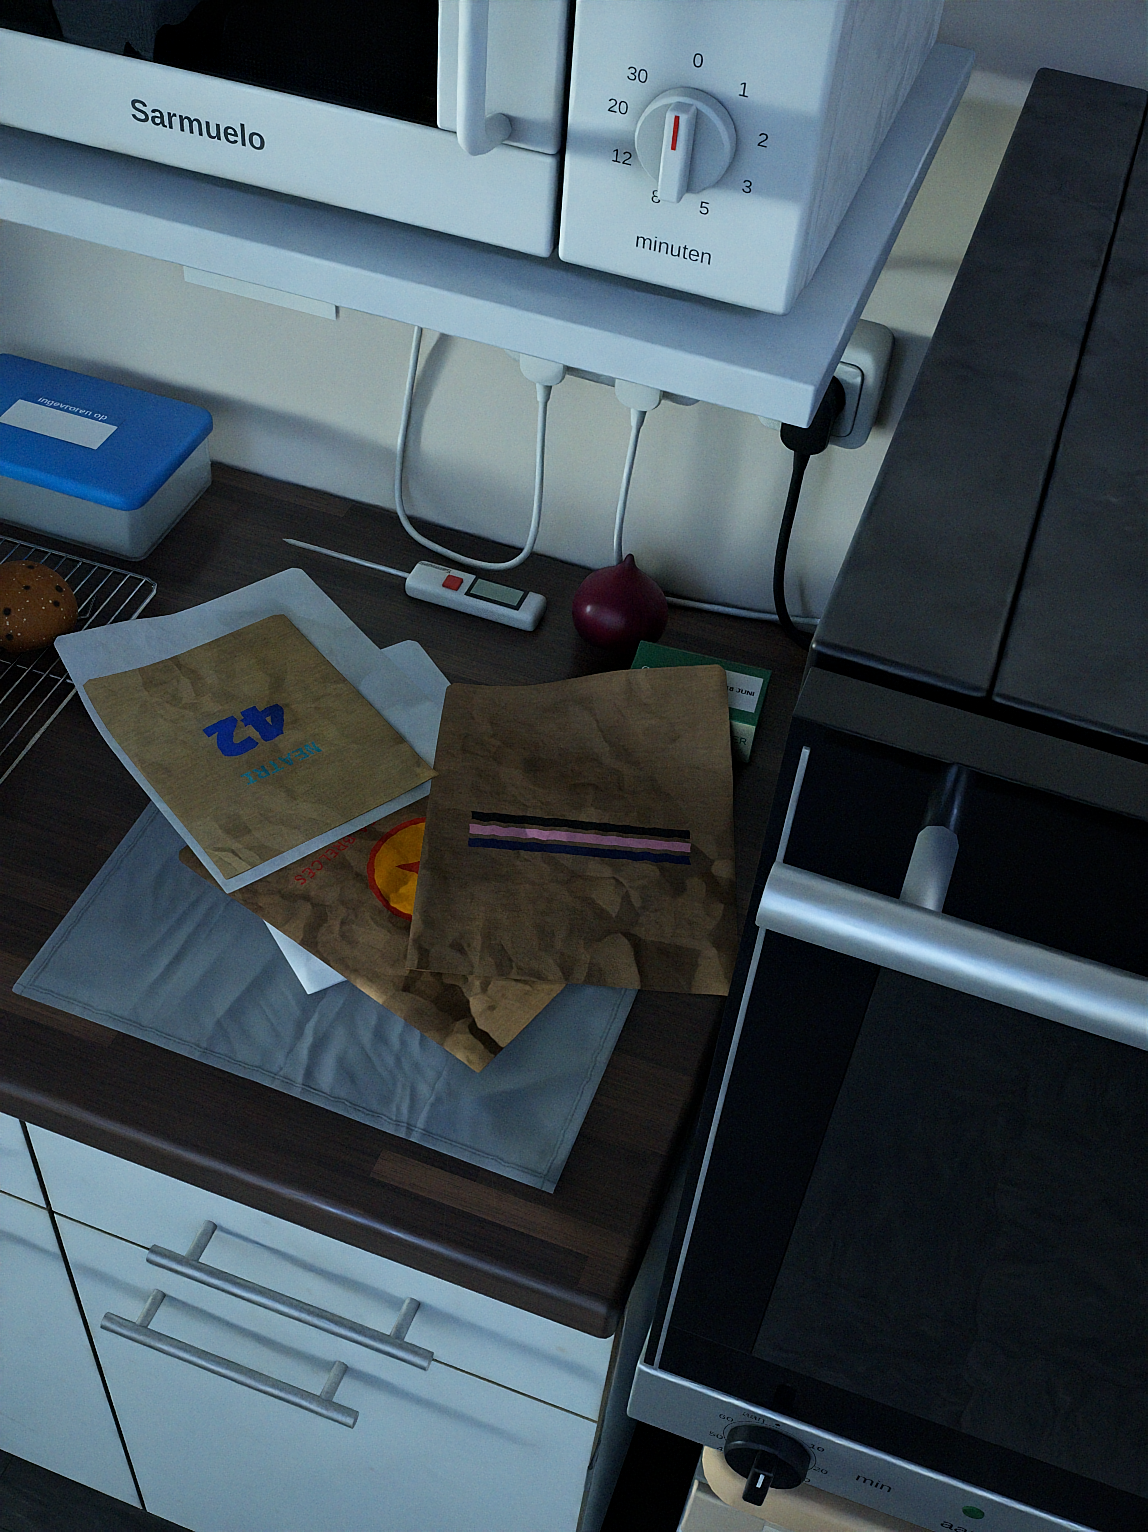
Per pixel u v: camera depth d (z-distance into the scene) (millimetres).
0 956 1061
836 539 1272
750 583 1329
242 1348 1195
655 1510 1731
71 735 1197
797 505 1264
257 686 1240
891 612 581
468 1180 976
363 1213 957
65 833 1134
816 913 527
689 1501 989
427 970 1073
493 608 1302
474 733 1221
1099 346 713
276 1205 974
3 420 1331
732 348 726
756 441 1238
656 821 1178
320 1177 970
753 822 1187
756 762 1229
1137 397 688
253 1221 1047
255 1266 1091
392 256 759
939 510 624
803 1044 661
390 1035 1040
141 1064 1014
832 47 635
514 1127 1002
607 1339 990
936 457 647
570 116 690
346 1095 1008
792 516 1206
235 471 1423
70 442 1318
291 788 1170
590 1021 1059
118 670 1233
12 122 786
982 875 566
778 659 1308
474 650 1290
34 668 1223
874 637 571
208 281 1309
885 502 625
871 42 706
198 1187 996
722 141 662
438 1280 1013
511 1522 1245
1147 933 558
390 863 1132
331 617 1302
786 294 711
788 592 1322
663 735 1208
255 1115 995
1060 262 761
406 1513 1309
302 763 1187
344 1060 1025
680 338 729
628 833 1167
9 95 776
